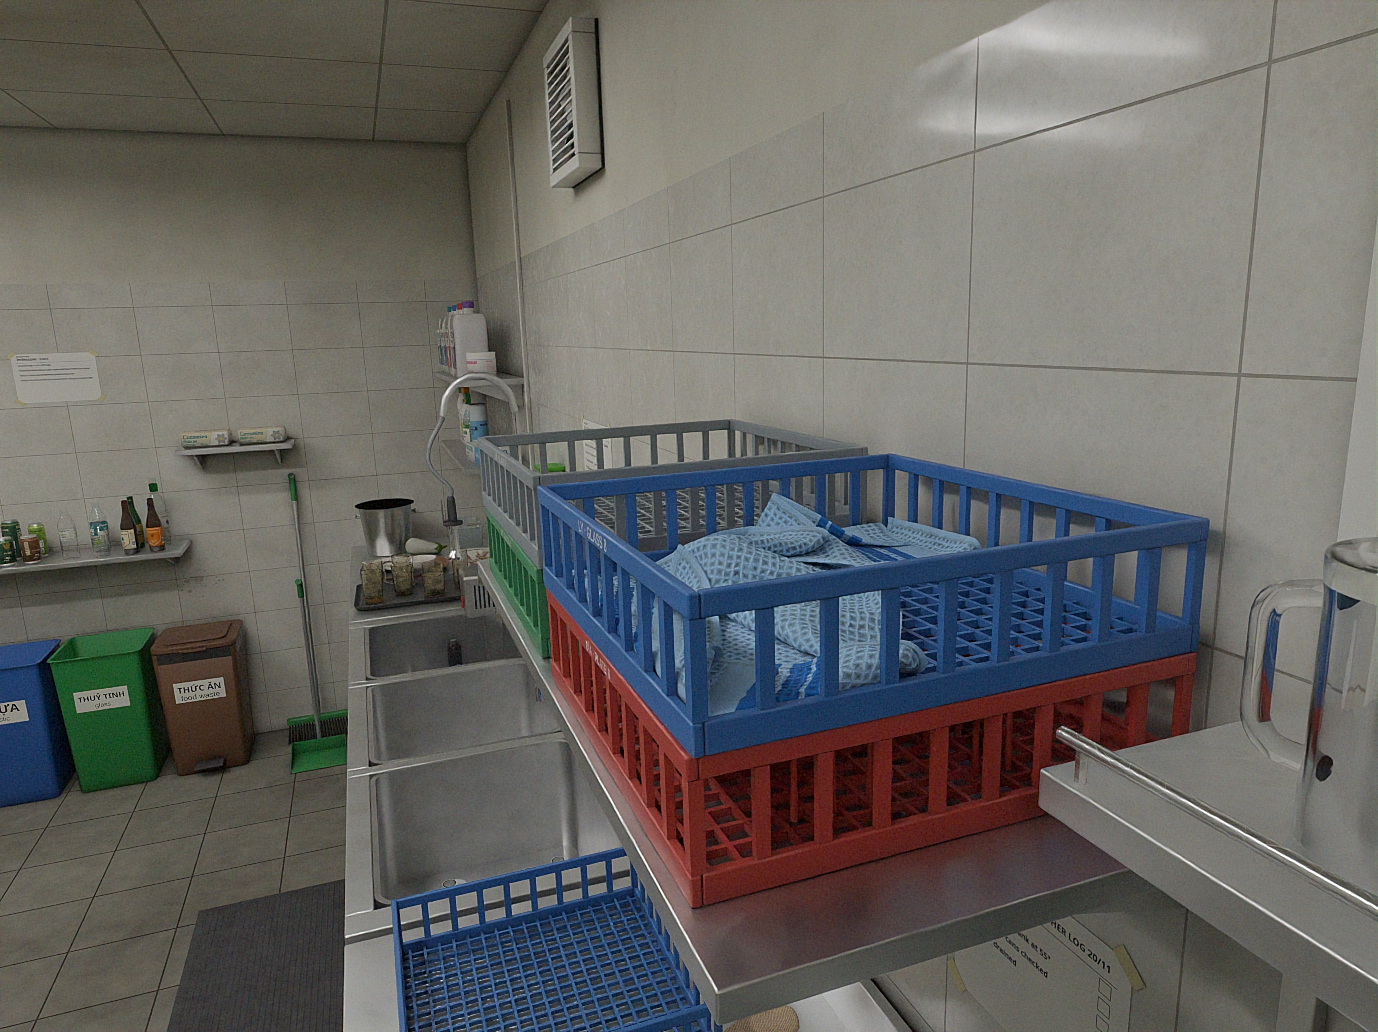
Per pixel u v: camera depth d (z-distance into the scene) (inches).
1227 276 24.51
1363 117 20.88
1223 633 25.76
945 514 37.70
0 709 141.73
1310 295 22.45
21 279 143.63
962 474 34.48
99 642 155.67
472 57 111.55
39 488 149.83
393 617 124.38
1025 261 31.74
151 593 158.64
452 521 120.56
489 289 153.32
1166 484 27.08
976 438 35.28
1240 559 25.01
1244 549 24.87
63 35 99.02
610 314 83.30
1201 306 25.35
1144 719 25.56
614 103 75.47
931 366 37.56
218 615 163.12
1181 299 25.94
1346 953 12.50
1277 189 22.96
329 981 103.06
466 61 113.10
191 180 149.10
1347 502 21.57
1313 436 22.74
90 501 152.75
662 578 21.00
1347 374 21.80
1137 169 26.91
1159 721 28.24
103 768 148.86
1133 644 24.84
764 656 20.56
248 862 127.53
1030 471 32.59
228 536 161.22
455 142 160.60
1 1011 100.36
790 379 49.94
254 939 110.73
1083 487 30.25
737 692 22.47
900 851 23.21
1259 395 23.99
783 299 49.75
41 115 132.84
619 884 62.63
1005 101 31.86
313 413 162.27
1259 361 23.89
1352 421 21.28
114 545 155.23
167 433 154.83
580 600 29.49
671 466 38.27
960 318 35.45
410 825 81.44
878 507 42.63
